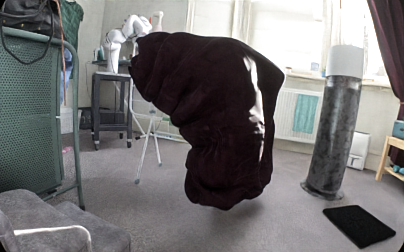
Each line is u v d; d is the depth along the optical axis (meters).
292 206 0.920
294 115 1.921
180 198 0.922
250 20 2.150
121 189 0.927
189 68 0.672
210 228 0.717
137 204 0.820
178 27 2.002
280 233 0.704
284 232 0.710
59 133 0.583
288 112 1.996
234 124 0.640
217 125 0.695
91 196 0.814
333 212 0.816
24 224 0.294
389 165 1.446
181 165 1.369
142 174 1.140
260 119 0.695
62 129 1.934
